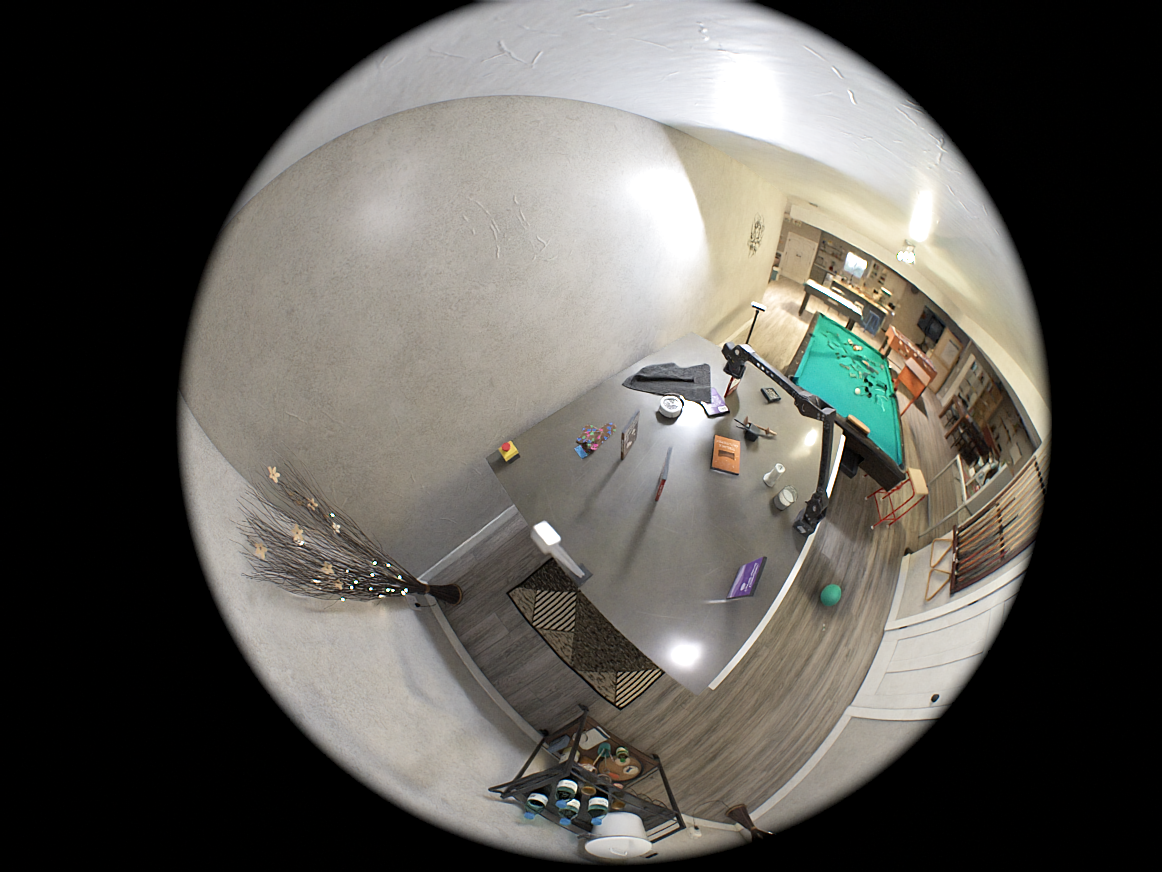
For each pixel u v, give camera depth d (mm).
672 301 1797
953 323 2415
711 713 820
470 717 535
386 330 605
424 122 222
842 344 2259
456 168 433
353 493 719
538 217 773
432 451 1014
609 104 500
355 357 549
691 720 803
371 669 334
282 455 364
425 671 615
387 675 384
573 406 1299
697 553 827
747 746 538
